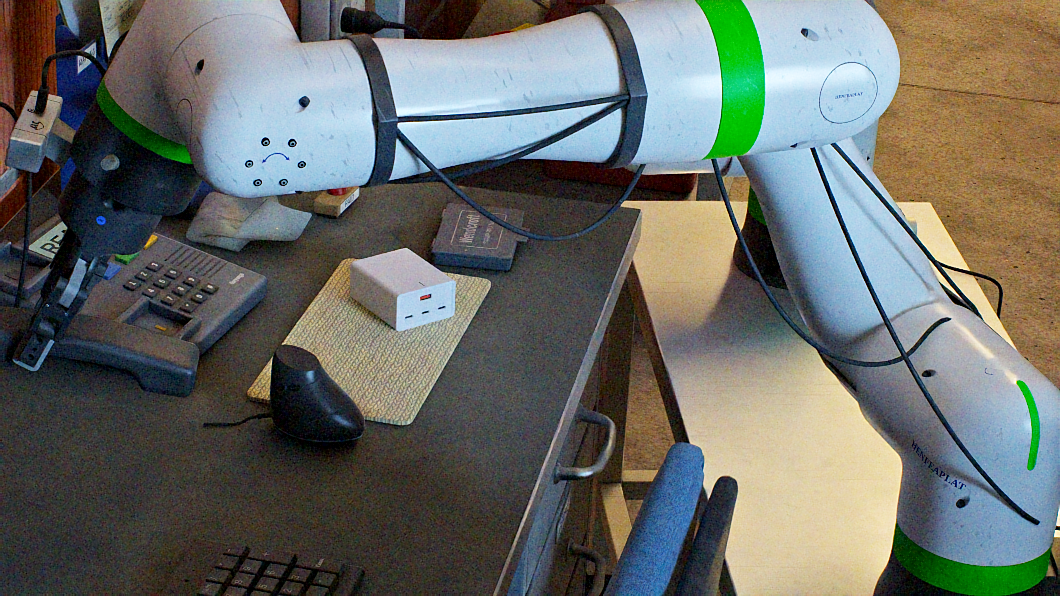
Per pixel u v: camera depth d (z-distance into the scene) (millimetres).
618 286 2321
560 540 2381
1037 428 1963
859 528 2240
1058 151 4599
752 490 2291
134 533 1859
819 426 2409
